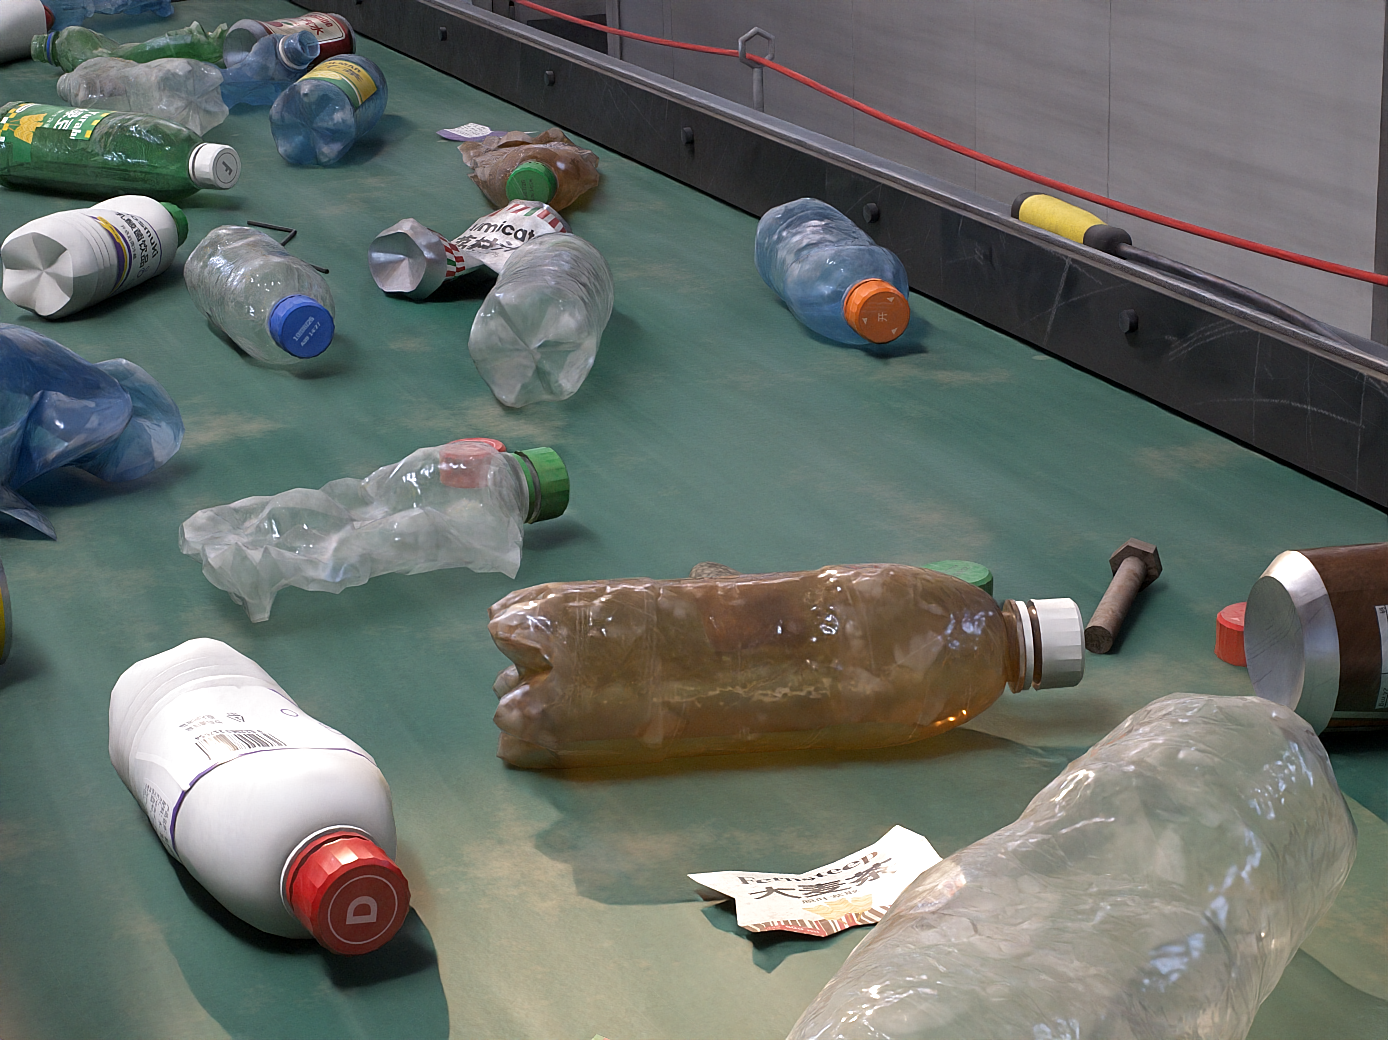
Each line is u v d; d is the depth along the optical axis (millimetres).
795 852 850
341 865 759
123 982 782
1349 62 3528
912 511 1174
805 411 1330
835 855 847
